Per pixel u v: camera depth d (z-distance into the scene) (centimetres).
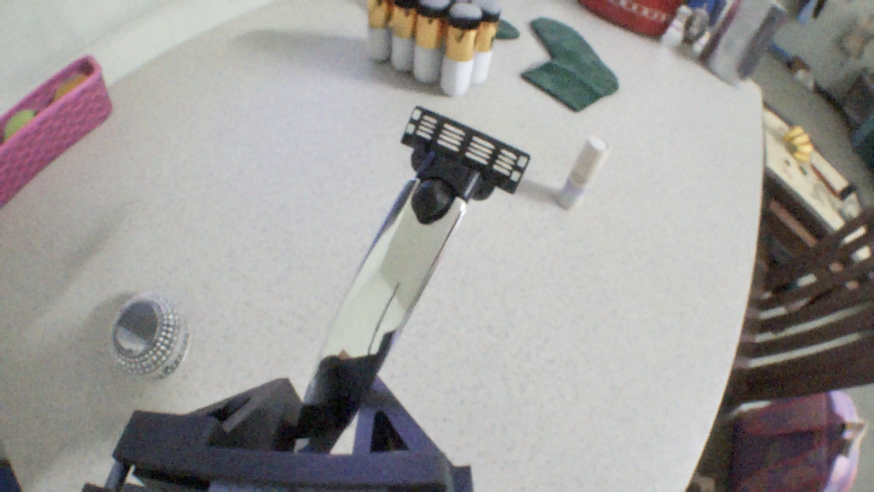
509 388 22.8
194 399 20.2
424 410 21.7
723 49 50.4
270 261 25.8
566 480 19.9
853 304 42.2
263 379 21.6
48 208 26.2
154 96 35.6
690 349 25.0
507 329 24.8
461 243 28.0
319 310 24.3
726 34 48.4
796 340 52.0
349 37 43.4
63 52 29.9
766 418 77.2
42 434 16.5
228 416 10.4
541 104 38.7
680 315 26.5
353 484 6.6
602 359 24.2
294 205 28.5
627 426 21.8
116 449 7.2
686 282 28.2
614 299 26.7
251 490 6.7
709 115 44.7
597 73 43.7
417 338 24.0
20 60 24.9
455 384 22.6
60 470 15.6
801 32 300.9
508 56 43.9
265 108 34.6
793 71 326.7
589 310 26.1
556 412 22.1
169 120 33.3
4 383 17.3
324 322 23.9
